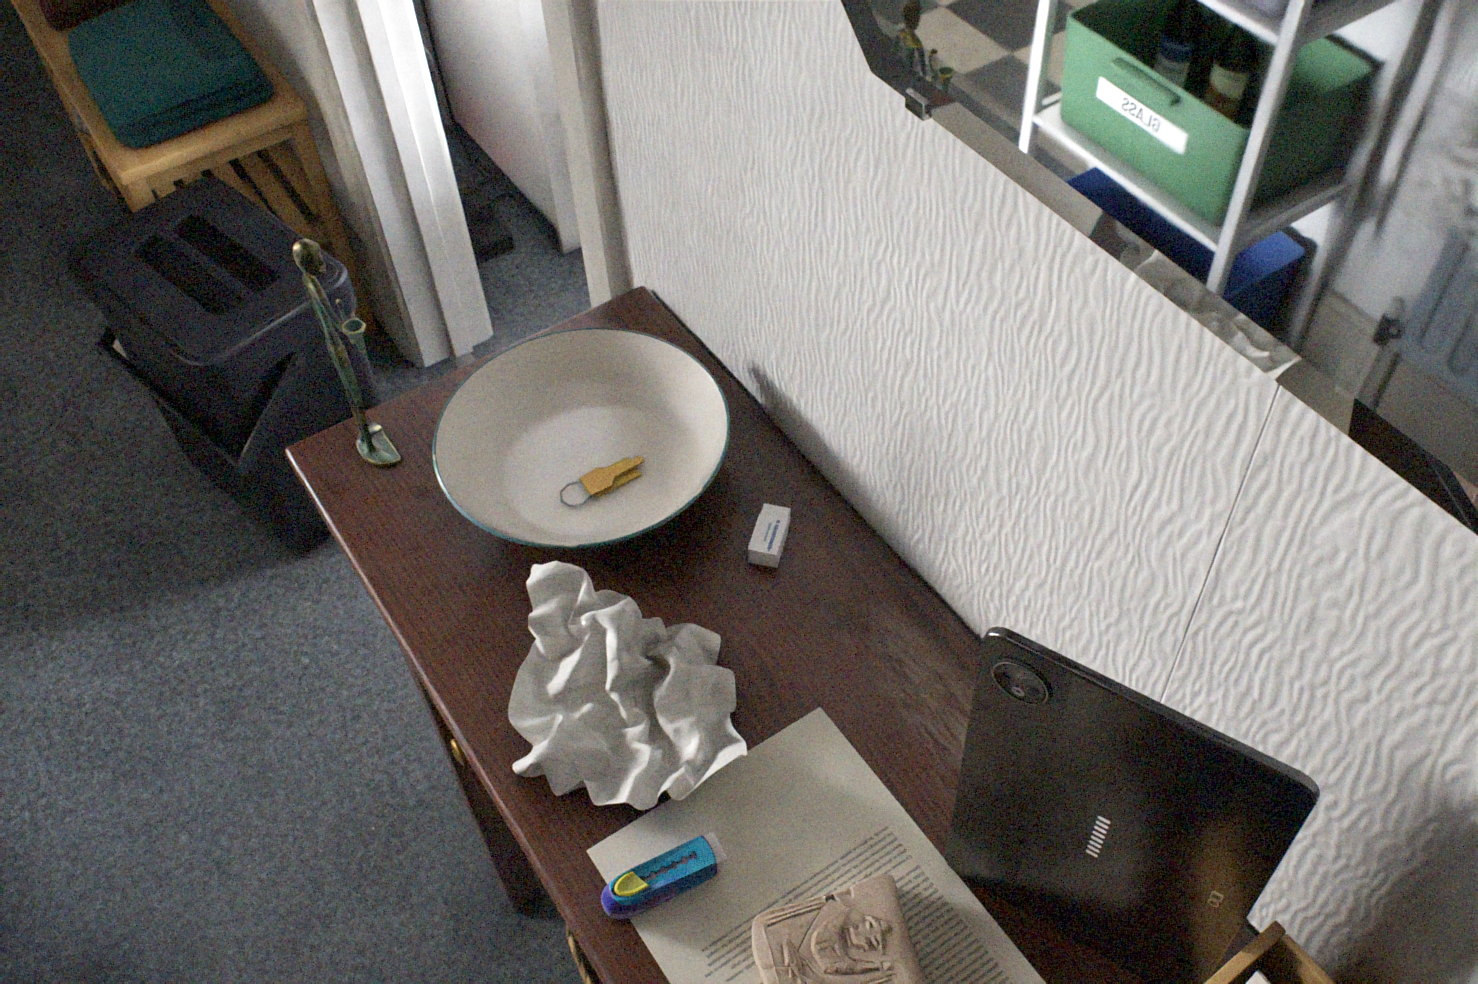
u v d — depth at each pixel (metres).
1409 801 0.634
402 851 1.723
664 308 1.160
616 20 0.989
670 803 0.861
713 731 0.892
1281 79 0.487
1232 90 0.508
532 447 1.050
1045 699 0.641
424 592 0.972
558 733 0.864
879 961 0.776
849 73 0.757
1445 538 0.541
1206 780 0.616
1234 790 0.609
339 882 1.697
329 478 1.043
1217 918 0.691
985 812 0.754
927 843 0.840
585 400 1.079
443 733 1.329
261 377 1.767
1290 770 0.584
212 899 1.686
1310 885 0.735
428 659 0.935
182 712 1.860
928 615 0.951
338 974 1.623
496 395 1.056
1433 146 0.447
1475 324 0.465
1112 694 0.611
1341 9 0.453
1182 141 0.542
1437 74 0.434
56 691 1.886
